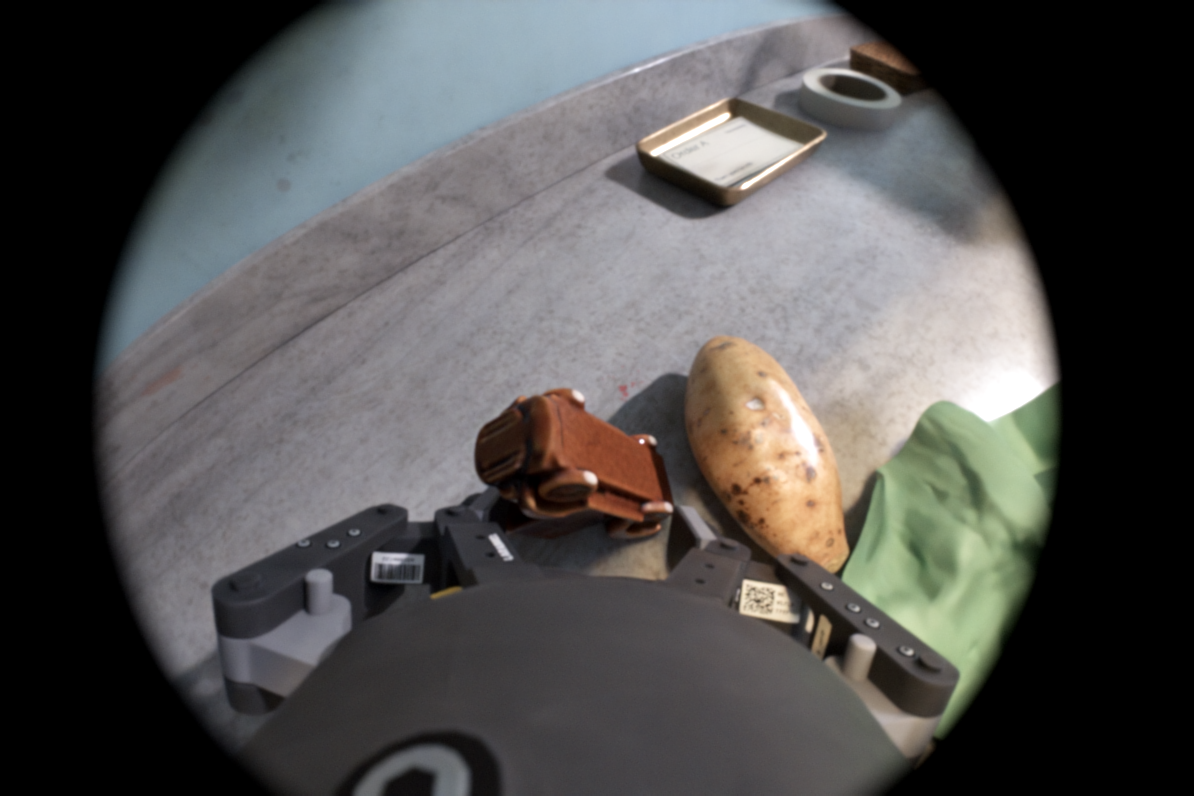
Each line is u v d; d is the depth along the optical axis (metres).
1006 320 0.216
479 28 0.235
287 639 0.067
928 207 0.273
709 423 0.162
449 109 0.261
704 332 0.237
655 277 0.264
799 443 0.148
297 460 0.227
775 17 0.359
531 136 0.290
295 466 0.225
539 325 0.255
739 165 0.305
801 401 0.159
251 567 0.075
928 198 0.279
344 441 0.229
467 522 0.115
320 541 0.091
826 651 0.087
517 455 0.123
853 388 0.207
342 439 0.230
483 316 0.265
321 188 0.245
